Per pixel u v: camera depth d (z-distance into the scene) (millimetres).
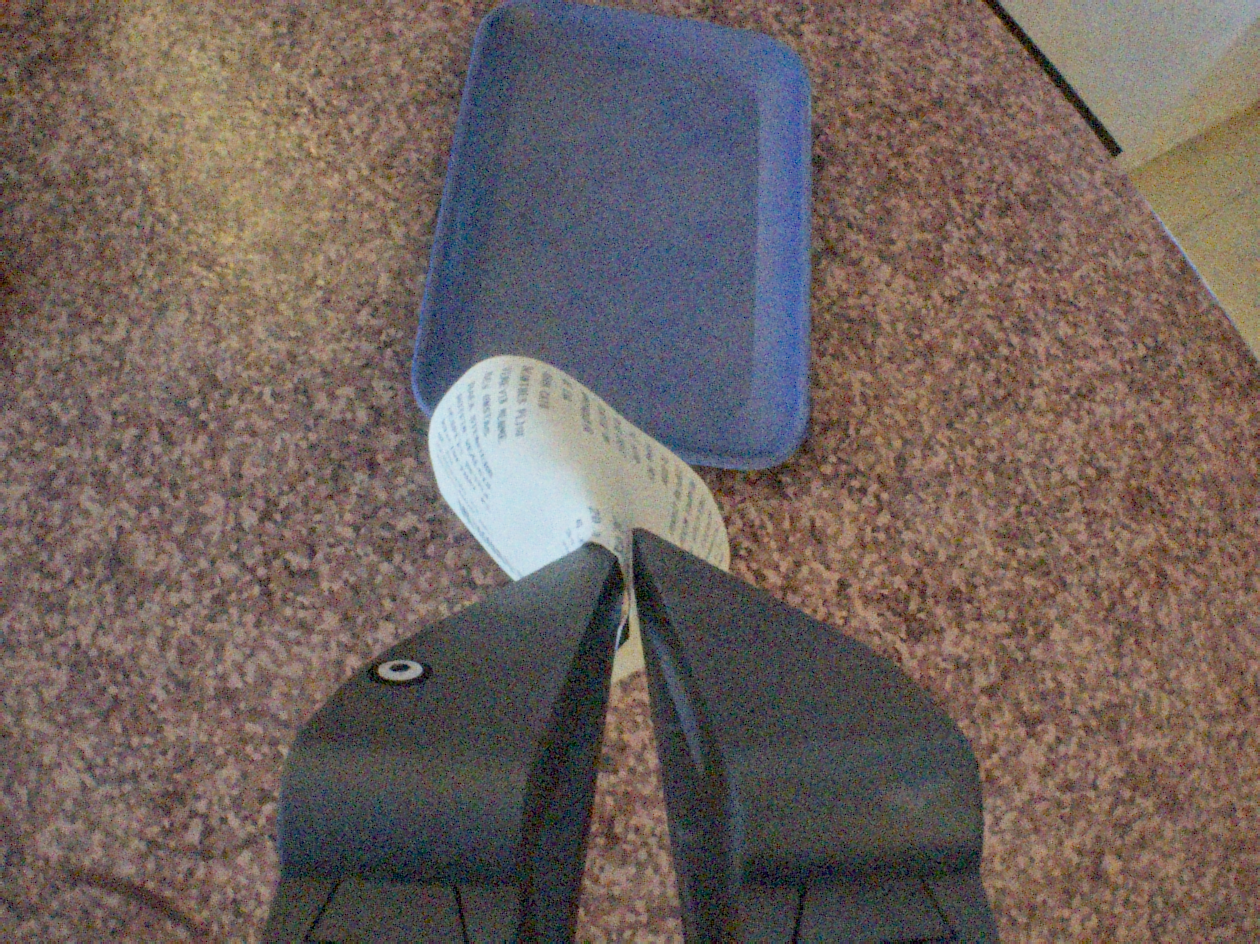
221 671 258
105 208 292
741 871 69
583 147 318
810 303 302
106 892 235
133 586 260
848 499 300
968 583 298
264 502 273
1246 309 1578
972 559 300
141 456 271
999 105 358
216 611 262
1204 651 304
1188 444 326
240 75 313
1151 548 312
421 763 71
